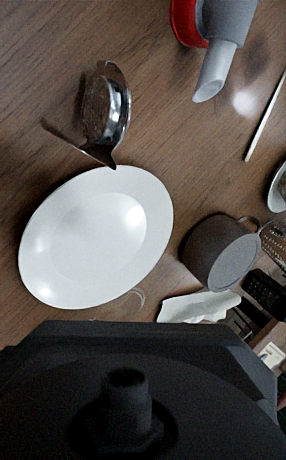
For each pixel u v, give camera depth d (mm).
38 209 279
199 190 418
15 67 226
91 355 109
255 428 50
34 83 238
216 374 97
